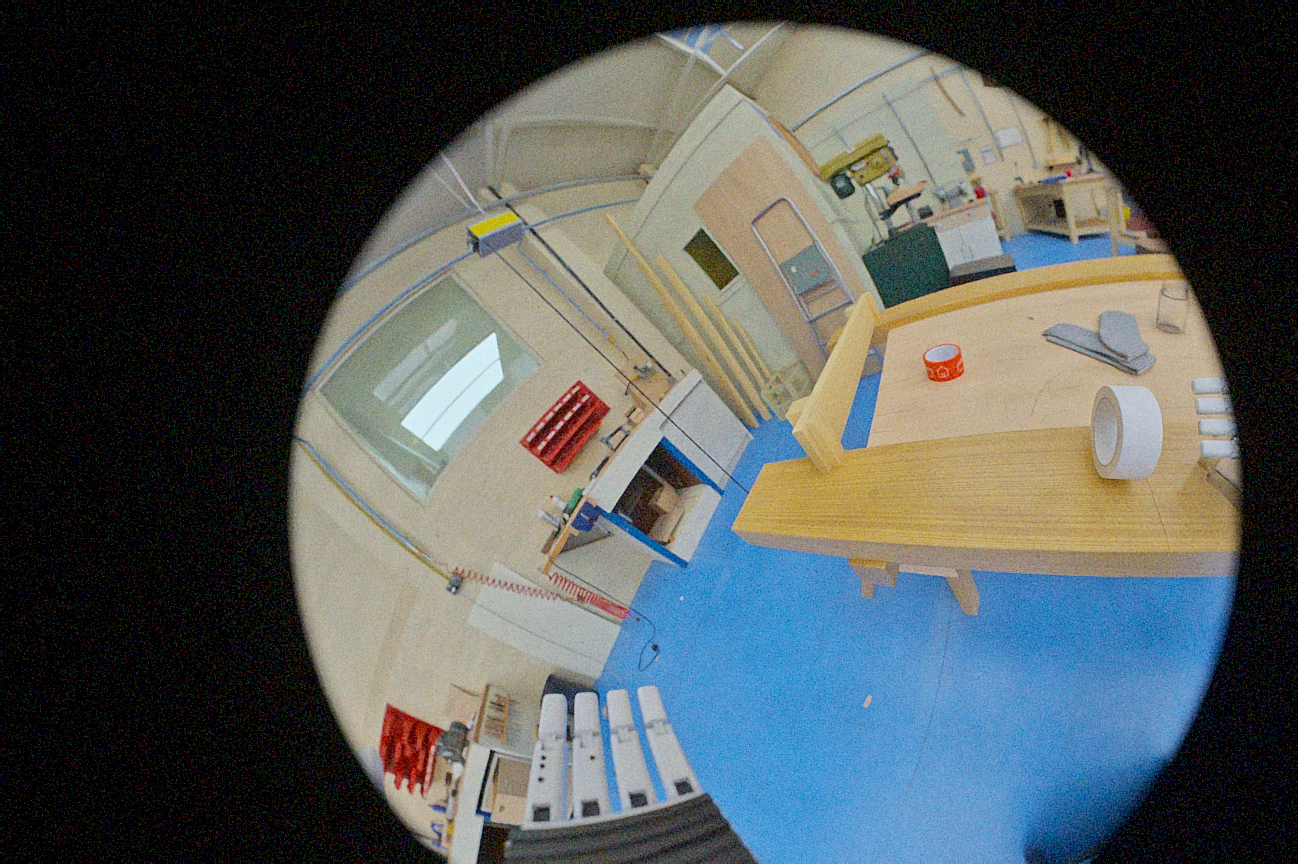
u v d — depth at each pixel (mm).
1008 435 271
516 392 1386
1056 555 174
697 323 2099
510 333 1279
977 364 413
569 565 1717
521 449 1454
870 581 455
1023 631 491
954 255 1520
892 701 630
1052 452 212
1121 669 215
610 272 1730
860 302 721
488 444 1248
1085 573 162
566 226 1366
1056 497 190
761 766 699
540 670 1381
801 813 511
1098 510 145
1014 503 227
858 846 356
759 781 659
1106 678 239
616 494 1454
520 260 1144
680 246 1441
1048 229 1144
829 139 1086
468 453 1129
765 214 1103
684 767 78
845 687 751
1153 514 88
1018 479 236
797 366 2012
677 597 1684
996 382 357
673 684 1213
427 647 736
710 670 1139
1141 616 225
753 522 534
